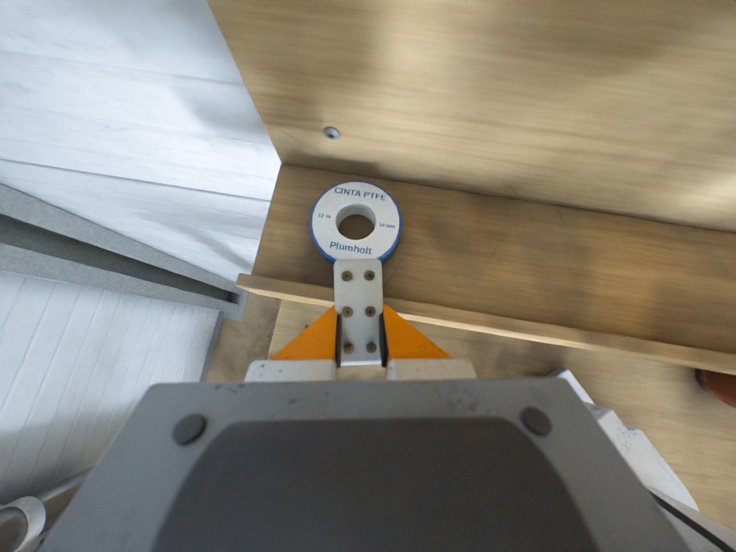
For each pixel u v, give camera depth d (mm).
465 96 109
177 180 291
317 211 151
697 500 294
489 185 163
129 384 748
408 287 158
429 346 98
